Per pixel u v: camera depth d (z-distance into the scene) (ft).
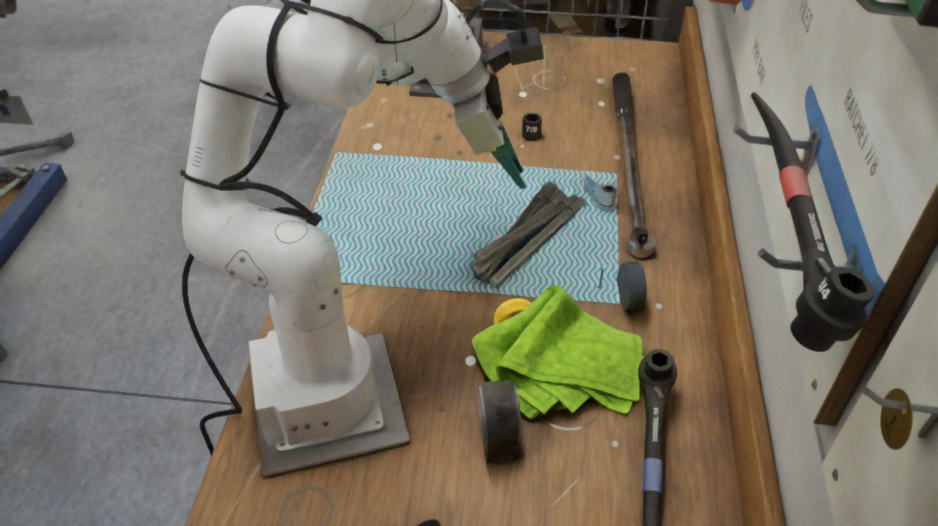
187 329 7.589
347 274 3.858
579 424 3.261
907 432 1.588
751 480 2.891
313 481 3.077
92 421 6.858
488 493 3.042
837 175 2.286
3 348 7.330
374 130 4.701
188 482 6.448
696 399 3.349
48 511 6.268
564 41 5.430
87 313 7.731
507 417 3.001
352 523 2.955
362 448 3.145
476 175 4.397
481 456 3.155
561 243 4.013
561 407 3.286
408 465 3.126
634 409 3.313
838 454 2.116
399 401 3.305
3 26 11.678
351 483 3.071
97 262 8.225
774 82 3.008
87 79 10.674
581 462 3.137
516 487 3.060
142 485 6.429
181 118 10.039
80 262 8.225
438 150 4.564
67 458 6.603
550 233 4.039
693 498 3.028
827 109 2.412
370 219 4.139
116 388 7.104
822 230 2.144
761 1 3.297
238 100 2.675
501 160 3.646
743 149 3.671
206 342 7.477
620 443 3.198
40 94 10.418
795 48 2.781
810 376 2.372
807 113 2.595
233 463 3.132
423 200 4.247
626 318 3.667
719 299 3.617
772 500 2.734
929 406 1.608
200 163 2.682
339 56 2.463
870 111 2.089
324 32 2.469
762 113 2.539
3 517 6.232
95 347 7.433
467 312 3.692
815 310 1.906
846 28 2.309
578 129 4.710
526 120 4.558
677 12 5.417
